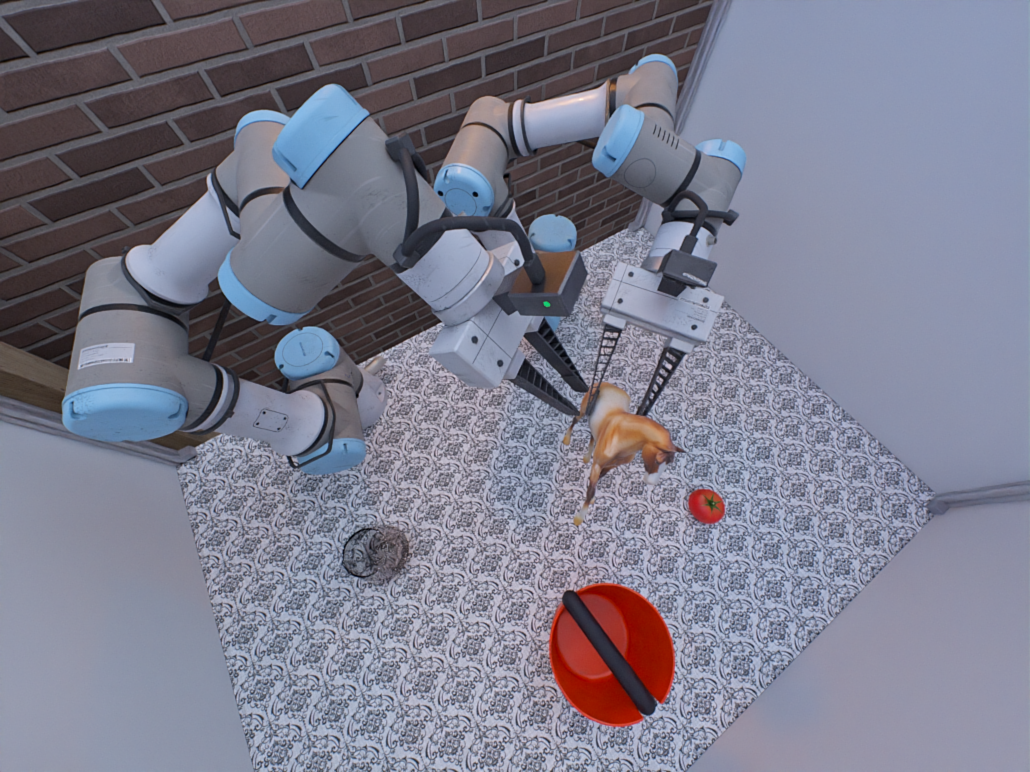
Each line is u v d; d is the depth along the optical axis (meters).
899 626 0.497
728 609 0.595
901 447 0.688
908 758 0.356
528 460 0.696
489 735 0.525
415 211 0.219
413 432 0.717
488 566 0.618
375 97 0.963
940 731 0.359
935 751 0.347
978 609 0.446
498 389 0.758
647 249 0.930
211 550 0.624
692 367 0.785
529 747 0.520
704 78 0.660
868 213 0.559
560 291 0.235
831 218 0.602
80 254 0.873
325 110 0.202
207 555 0.620
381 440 0.709
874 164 0.526
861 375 0.685
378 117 1.003
